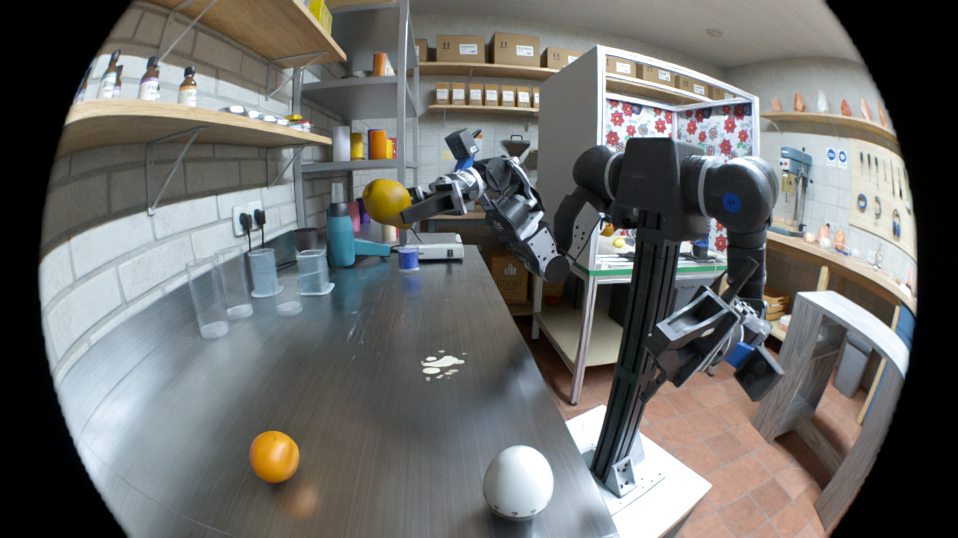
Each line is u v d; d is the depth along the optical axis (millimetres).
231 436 298
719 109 1667
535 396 413
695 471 1154
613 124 2081
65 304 196
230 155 730
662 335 229
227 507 206
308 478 267
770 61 1992
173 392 342
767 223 402
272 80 907
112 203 329
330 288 775
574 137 1519
